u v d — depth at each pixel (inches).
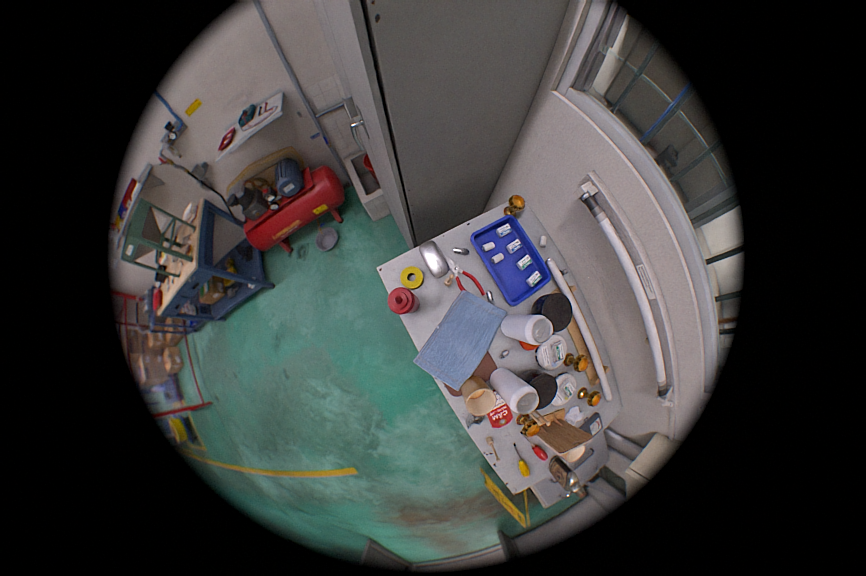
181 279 23.40
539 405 13.19
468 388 15.25
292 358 47.65
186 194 25.27
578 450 11.00
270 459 33.27
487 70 9.23
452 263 21.09
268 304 52.72
